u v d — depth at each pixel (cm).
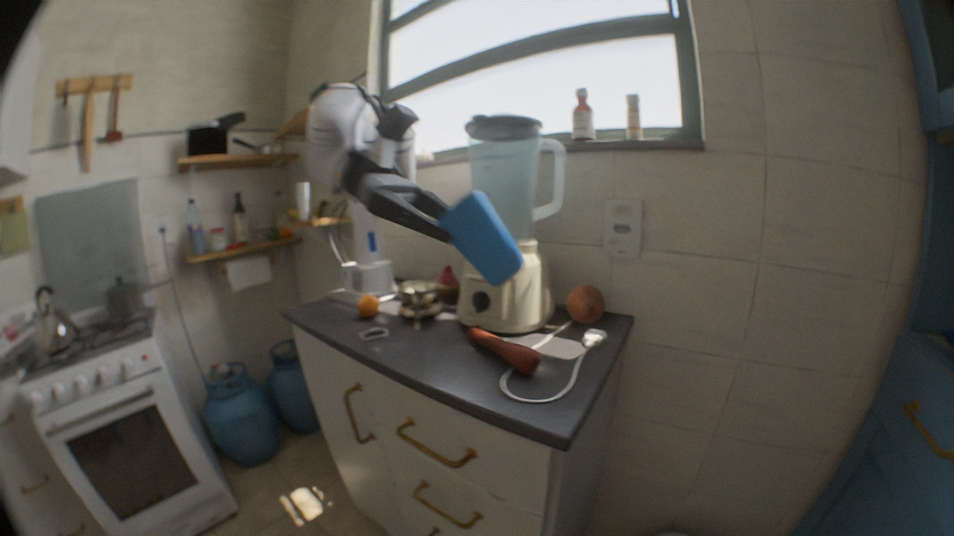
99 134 52.3
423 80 82.0
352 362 53.3
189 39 72.8
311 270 141.7
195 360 107.7
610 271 62.5
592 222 62.0
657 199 53.5
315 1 98.4
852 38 21.5
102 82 44.7
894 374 25.9
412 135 60.3
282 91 124.9
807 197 37.0
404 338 53.5
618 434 70.0
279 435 121.1
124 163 66.6
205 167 95.3
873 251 30.7
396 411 48.6
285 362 135.5
